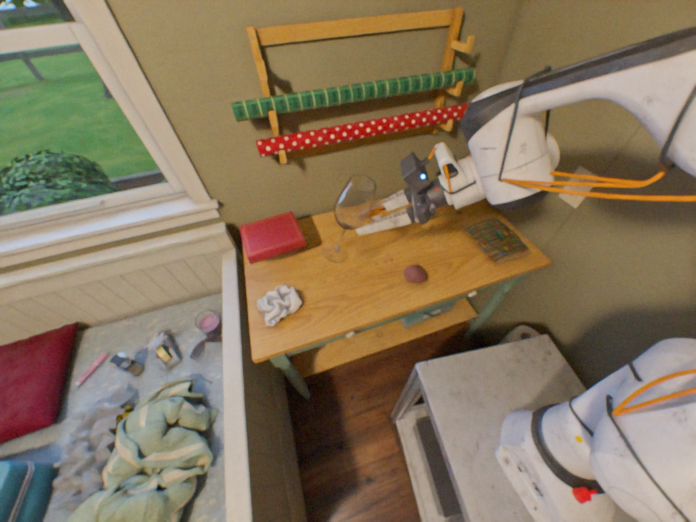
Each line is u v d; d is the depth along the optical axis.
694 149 0.207
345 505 1.086
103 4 0.541
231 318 0.834
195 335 1.046
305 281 0.919
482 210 1.133
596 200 0.760
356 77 0.813
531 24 0.799
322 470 1.165
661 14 0.542
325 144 0.842
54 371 0.894
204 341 0.971
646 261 0.683
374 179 1.123
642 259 0.690
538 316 1.075
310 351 1.301
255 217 1.071
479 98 0.365
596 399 0.394
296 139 0.801
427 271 0.929
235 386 0.700
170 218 0.942
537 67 0.818
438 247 1.001
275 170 0.951
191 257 1.020
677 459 0.242
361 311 0.835
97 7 0.541
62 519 0.701
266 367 1.085
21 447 0.812
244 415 0.657
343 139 0.845
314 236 1.064
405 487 1.117
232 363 0.741
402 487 1.117
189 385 0.848
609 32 0.631
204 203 0.939
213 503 0.717
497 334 1.361
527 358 0.683
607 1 0.618
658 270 0.664
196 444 0.741
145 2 0.566
